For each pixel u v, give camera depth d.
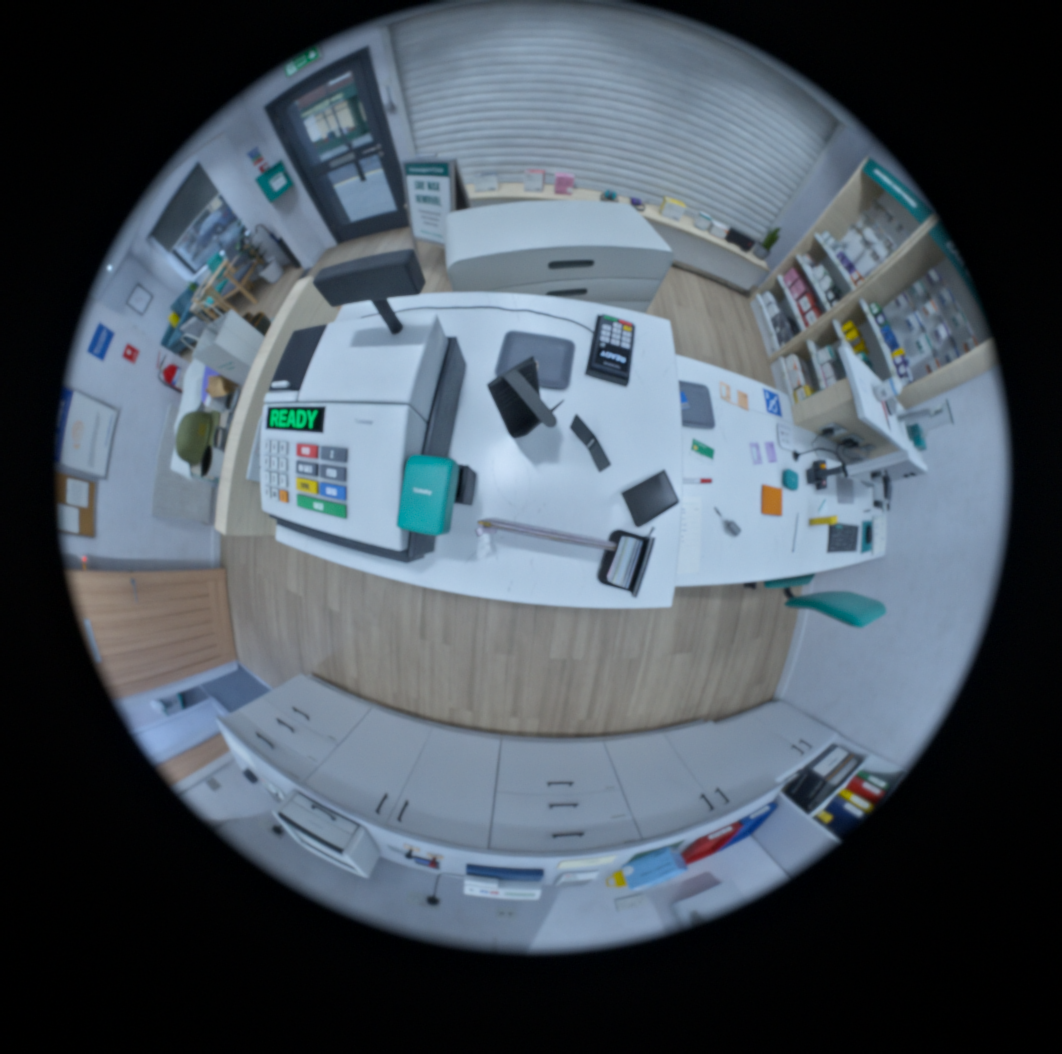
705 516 0.663
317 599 1.253
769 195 0.801
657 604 0.471
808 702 0.792
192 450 0.382
